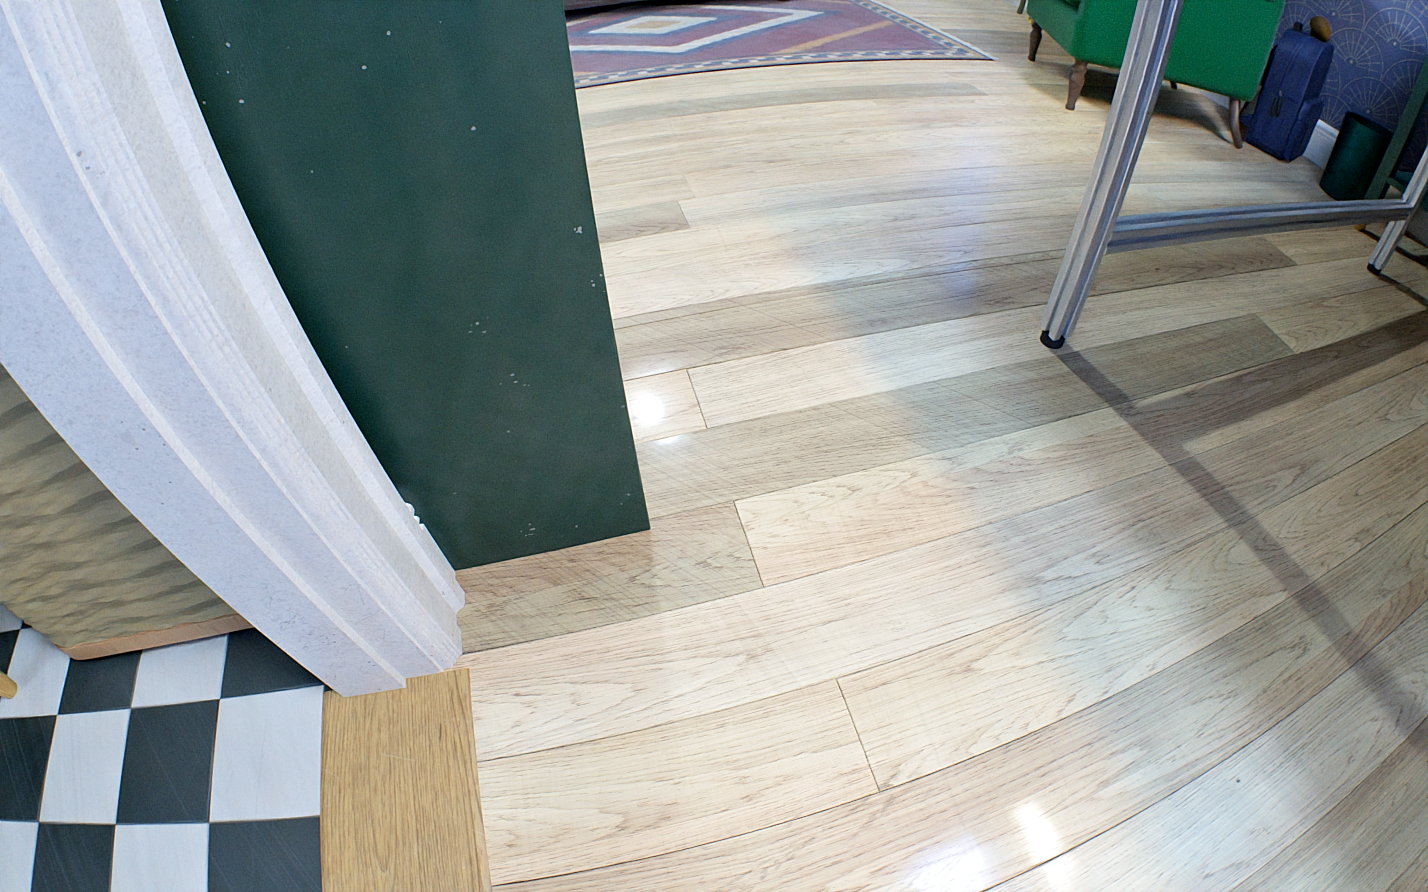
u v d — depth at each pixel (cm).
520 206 44.1
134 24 22.8
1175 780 52.7
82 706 57.1
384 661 59.4
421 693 62.4
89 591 52.8
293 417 39.8
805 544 75.1
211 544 40.2
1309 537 70.7
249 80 31.6
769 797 55.7
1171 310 105.5
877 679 63.5
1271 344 99.1
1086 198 80.5
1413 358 97.0
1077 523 75.3
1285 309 107.0
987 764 56.5
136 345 29.0
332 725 59.3
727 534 76.3
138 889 43.8
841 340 99.9
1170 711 57.8
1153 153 158.0
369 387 51.4
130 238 25.3
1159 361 95.7
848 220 125.3
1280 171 159.5
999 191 135.6
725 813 54.8
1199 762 53.5
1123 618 66.0
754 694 63.0
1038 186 138.2
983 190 135.7
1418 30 113.5
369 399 52.3
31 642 62.1
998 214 127.9
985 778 55.6
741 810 55.0
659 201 132.4
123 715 57.3
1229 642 62.2
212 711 59.3
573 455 64.2
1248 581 67.4
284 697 61.4
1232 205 138.2
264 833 50.7
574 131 41.2
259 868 48.1
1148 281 111.8
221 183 32.0
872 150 149.6
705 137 156.0
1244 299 108.8
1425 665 54.8
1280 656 60.0
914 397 91.0
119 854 45.9
